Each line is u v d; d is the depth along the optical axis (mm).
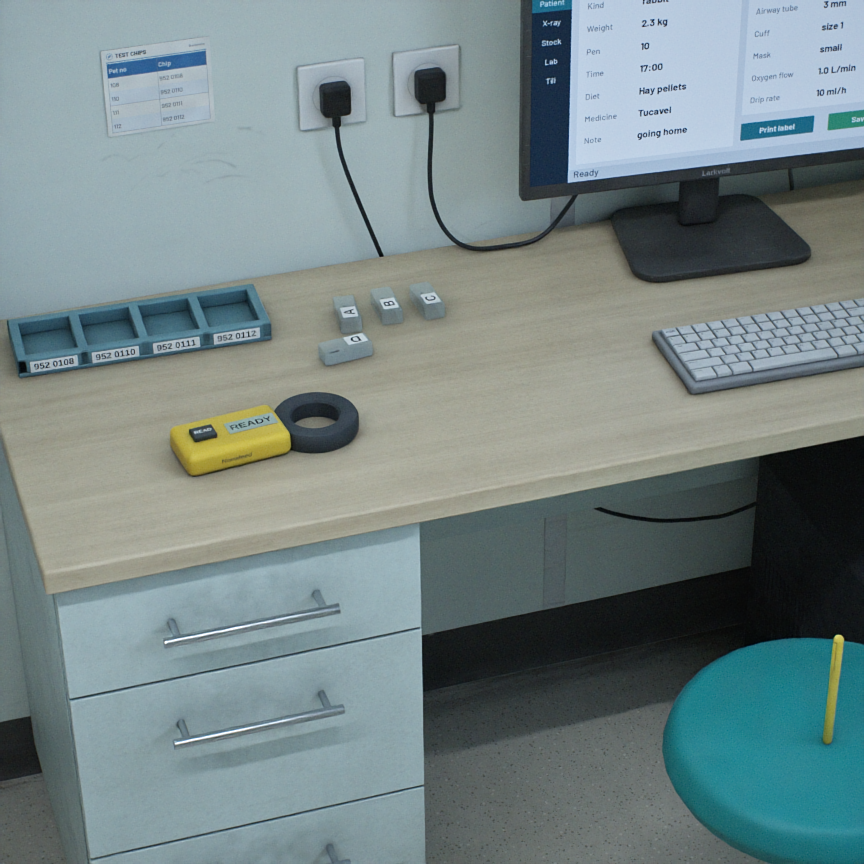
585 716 3249
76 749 2465
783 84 2765
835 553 2975
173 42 2653
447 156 2852
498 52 2797
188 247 2804
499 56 2801
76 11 2598
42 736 2929
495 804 3095
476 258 2855
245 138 2750
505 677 3324
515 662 3330
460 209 2898
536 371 2626
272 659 2487
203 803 2562
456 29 2763
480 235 2928
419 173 2852
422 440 2507
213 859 2612
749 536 3348
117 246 2772
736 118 2775
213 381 2615
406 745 2613
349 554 2442
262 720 2525
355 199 2814
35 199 2705
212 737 2464
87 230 2748
